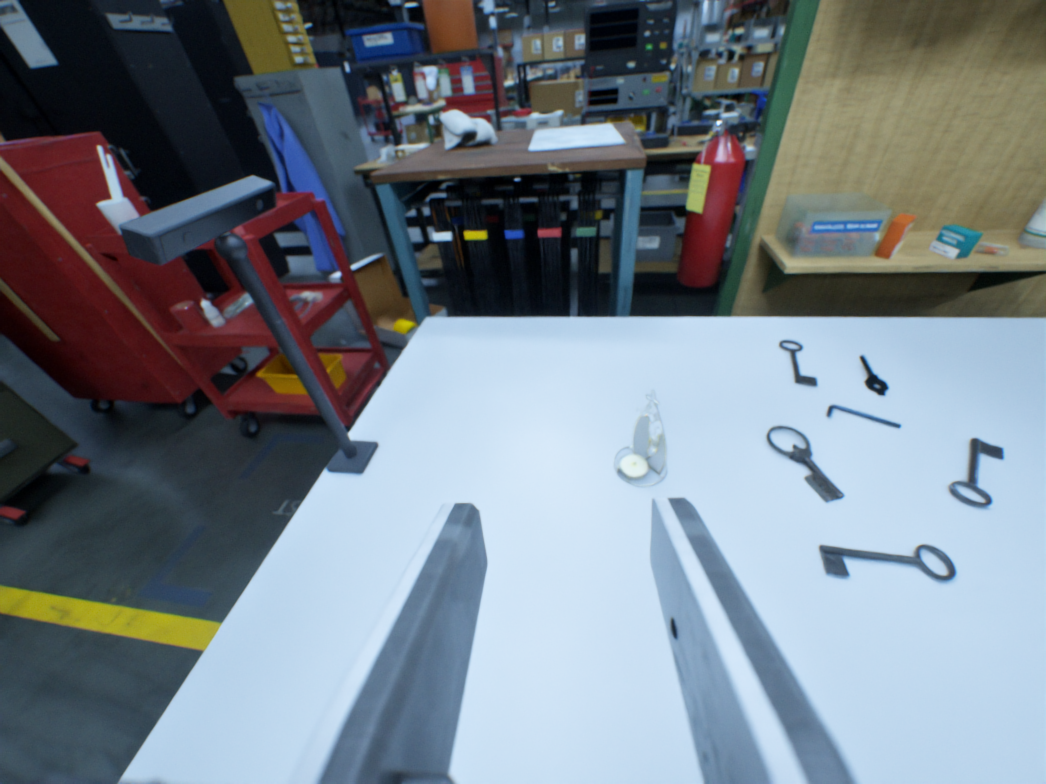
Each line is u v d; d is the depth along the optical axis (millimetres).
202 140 2628
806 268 839
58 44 2156
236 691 390
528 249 1124
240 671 404
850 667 365
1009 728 323
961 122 786
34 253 1395
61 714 1043
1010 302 998
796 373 675
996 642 369
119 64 2180
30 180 1337
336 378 1678
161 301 1768
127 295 1345
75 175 1454
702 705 59
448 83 2110
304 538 518
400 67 2119
